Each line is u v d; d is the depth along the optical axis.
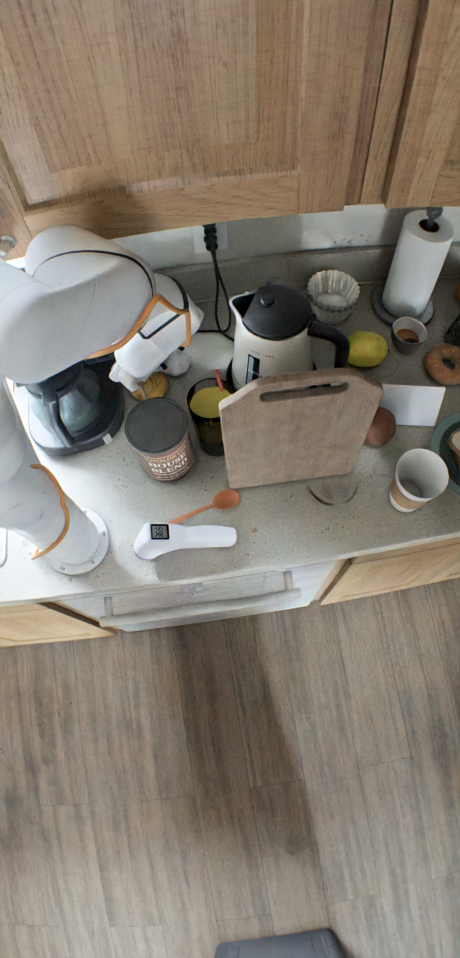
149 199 0.506
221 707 1.588
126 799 1.465
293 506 0.903
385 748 1.511
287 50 0.376
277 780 1.484
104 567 0.867
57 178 0.462
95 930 1.269
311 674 1.624
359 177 0.534
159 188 0.496
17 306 0.357
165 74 0.379
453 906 1.266
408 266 0.923
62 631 1.390
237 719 1.571
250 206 0.536
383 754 1.503
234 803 1.457
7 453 0.522
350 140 0.467
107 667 1.648
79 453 0.959
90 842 1.402
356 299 1.007
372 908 1.287
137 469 0.941
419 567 1.282
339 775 1.482
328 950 1.103
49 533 0.704
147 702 1.599
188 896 1.327
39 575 0.863
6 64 0.338
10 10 0.293
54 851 1.386
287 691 1.603
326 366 1.022
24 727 1.562
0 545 0.883
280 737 1.542
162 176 0.490
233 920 1.289
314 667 1.633
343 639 1.667
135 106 0.404
